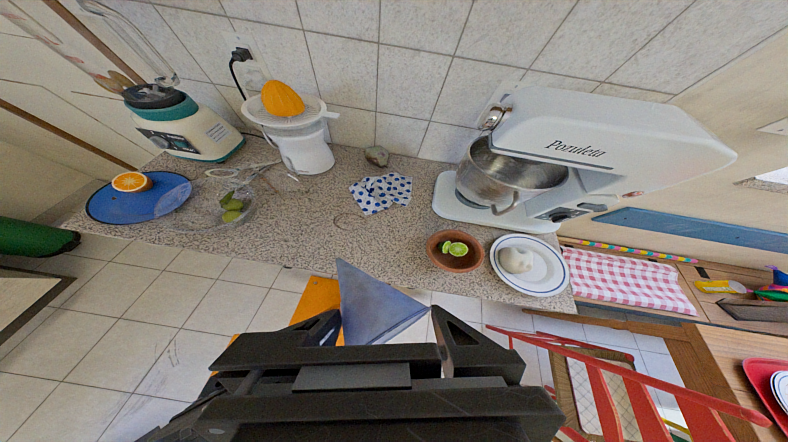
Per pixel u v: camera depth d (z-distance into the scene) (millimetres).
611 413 534
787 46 280
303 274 1222
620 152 268
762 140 409
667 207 669
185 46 411
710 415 384
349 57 381
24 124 825
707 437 381
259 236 432
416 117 485
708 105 364
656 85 345
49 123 814
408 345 71
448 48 342
